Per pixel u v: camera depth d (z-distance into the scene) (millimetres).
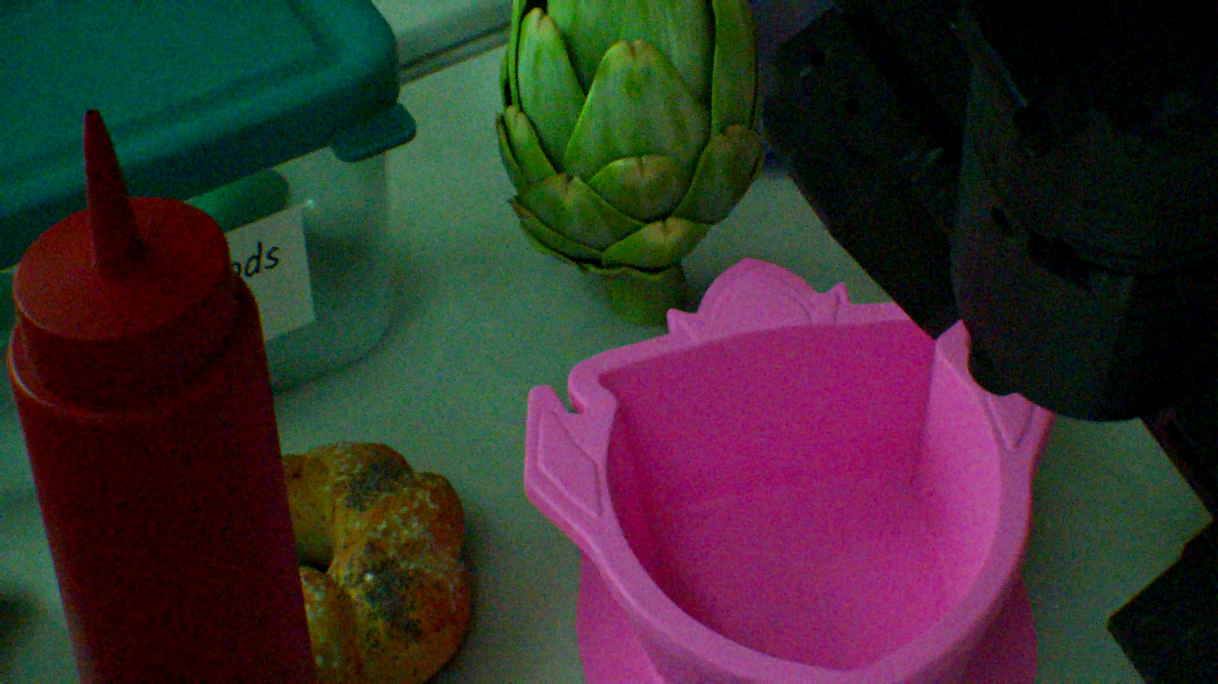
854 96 489
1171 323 417
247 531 527
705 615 673
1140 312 411
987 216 417
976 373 462
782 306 695
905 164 484
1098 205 382
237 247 725
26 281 508
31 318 499
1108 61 361
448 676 672
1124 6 364
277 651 549
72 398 502
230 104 715
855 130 487
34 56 739
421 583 667
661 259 731
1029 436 648
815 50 494
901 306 540
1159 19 363
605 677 665
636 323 782
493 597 694
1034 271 413
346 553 674
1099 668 658
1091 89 360
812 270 797
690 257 807
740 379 693
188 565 520
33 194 682
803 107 494
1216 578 457
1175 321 416
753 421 699
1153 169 367
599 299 793
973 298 447
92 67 732
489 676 671
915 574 680
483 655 677
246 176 709
